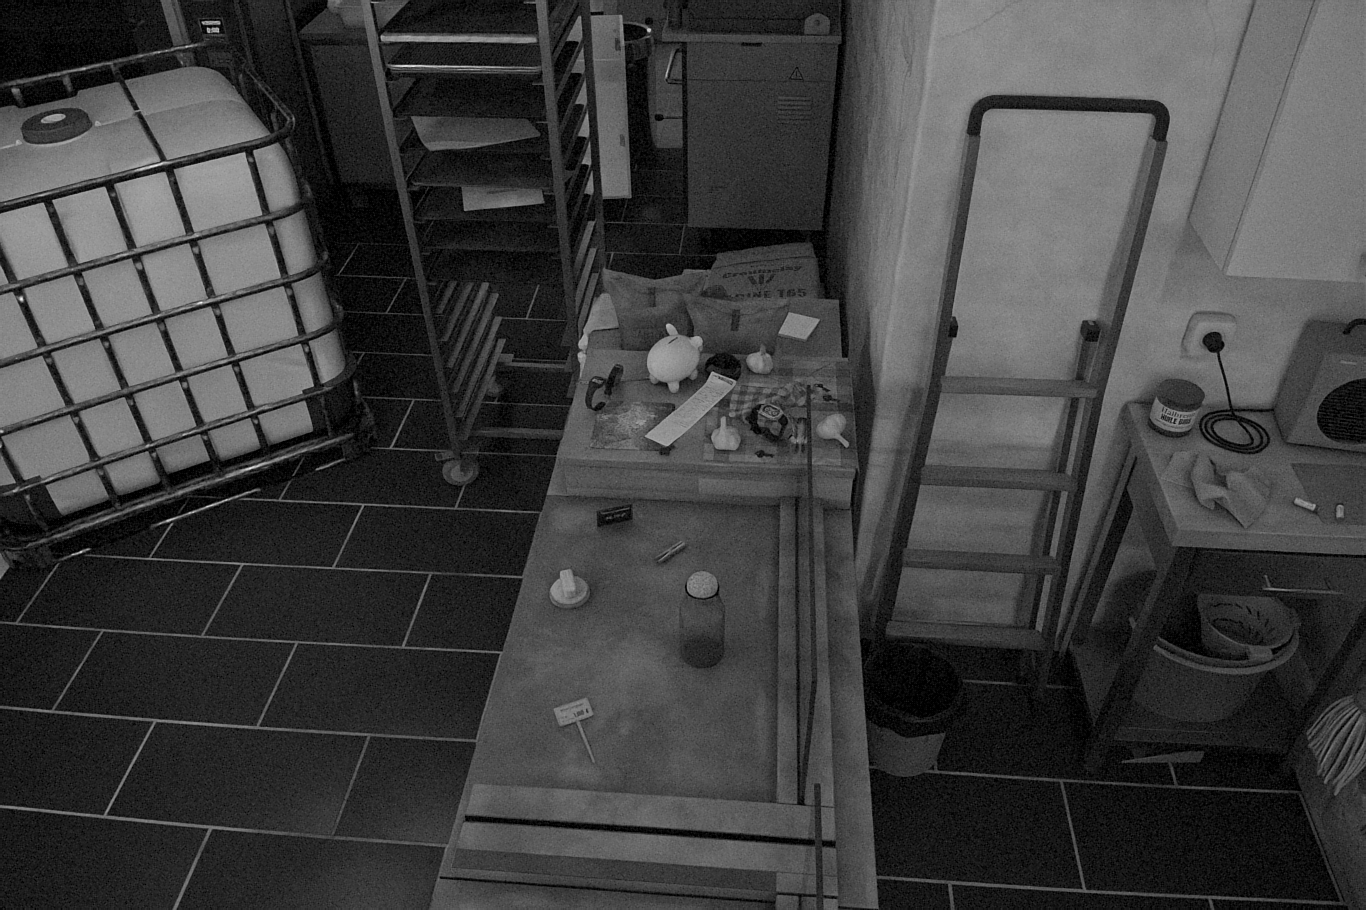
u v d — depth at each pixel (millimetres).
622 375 2310
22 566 3239
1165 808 2597
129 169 2761
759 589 1954
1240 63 1869
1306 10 1632
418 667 2965
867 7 3322
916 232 2175
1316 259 1878
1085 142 2023
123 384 3097
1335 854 2470
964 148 2025
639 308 2497
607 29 4930
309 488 3567
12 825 2586
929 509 2675
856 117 3507
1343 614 2497
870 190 2961
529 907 1490
